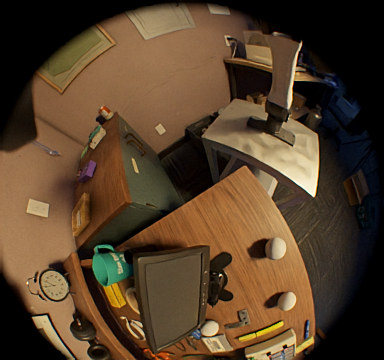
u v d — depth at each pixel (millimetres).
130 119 692
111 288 223
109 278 150
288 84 72
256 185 201
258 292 142
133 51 200
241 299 149
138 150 547
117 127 402
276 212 174
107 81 320
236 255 182
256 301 135
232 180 221
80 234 291
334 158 478
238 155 331
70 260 153
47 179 255
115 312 226
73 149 488
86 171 306
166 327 77
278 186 781
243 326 118
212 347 105
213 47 277
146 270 88
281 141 256
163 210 413
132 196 271
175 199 680
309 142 209
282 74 60
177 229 235
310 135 207
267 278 145
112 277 158
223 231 203
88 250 358
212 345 108
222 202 217
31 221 129
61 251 223
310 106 530
